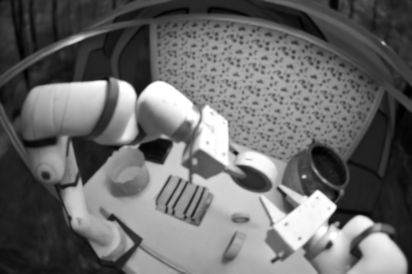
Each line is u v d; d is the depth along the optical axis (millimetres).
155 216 556
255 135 796
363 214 1161
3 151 1327
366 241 74
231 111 776
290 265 399
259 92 644
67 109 130
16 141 190
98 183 625
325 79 445
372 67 636
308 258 155
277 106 641
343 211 1276
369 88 322
